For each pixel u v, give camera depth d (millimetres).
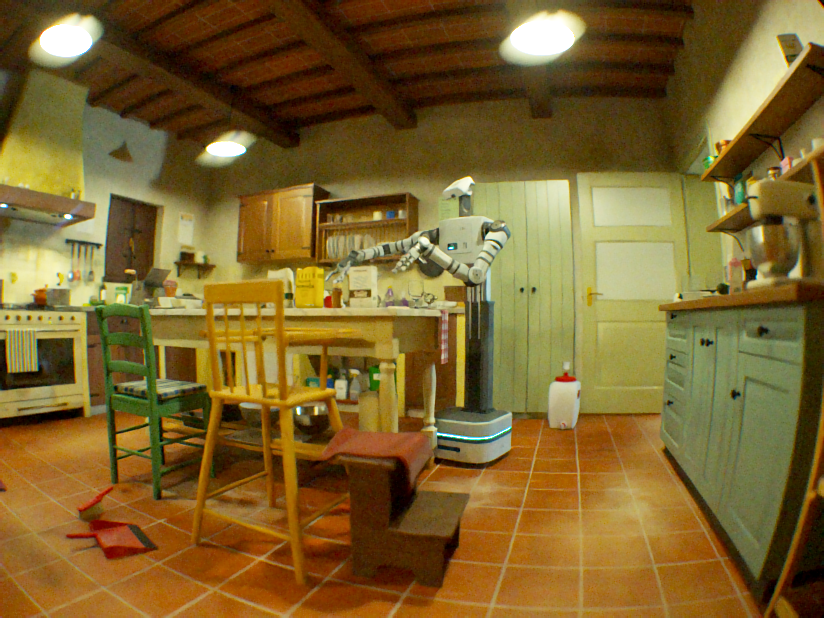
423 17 2759
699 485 1534
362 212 4603
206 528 1534
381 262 4541
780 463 846
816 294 768
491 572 1306
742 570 968
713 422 1480
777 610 622
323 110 4448
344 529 1657
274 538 1528
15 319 2392
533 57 2942
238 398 1405
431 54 3246
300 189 4479
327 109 4429
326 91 4009
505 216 3725
